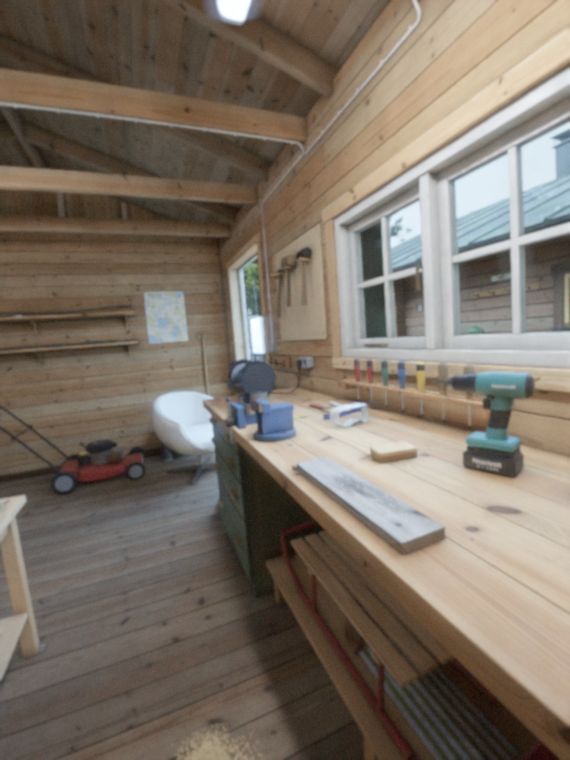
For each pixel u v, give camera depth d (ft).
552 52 2.508
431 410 4.175
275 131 5.994
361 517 2.069
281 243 7.830
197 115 5.488
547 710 0.984
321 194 5.981
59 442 11.766
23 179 7.026
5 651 3.880
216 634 4.747
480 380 2.612
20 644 4.738
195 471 11.011
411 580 1.563
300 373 7.641
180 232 11.049
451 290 3.921
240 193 8.765
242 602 5.316
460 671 3.347
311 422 4.570
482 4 3.001
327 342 6.361
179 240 12.823
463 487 2.421
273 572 5.065
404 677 2.685
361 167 4.884
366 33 4.672
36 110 8.113
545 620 1.281
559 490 2.255
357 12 4.426
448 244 3.885
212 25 4.643
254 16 4.760
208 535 7.278
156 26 5.281
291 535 5.543
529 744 2.671
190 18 5.027
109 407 12.303
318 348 6.715
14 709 3.819
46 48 6.156
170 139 8.136
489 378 2.566
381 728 2.905
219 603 5.327
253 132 5.857
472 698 3.080
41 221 9.607
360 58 4.626
